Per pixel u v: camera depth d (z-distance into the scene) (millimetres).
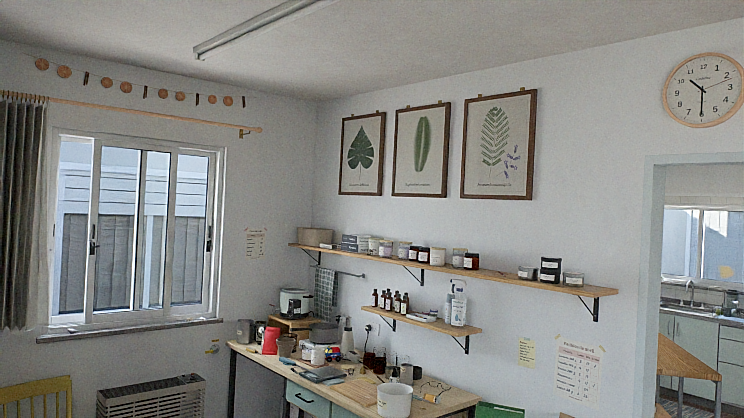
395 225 3172
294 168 3743
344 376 2808
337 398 2507
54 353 2807
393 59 2623
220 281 3405
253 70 2990
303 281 3820
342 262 3549
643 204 2091
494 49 2380
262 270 3600
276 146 3643
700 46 1965
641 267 2086
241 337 3369
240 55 2691
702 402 5250
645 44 2115
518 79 2559
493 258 2627
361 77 3027
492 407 2223
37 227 2615
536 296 2437
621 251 2153
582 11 1887
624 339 2130
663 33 2065
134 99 3032
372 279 3311
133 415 2912
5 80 2634
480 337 2667
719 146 1905
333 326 3357
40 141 2580
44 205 2671
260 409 3621
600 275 2215
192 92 3250
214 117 3347
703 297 5734
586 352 2246
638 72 2131
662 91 2059
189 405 3115
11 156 2519
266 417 3653
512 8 1891
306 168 3808
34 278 2599
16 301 2634
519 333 2497
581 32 2103
